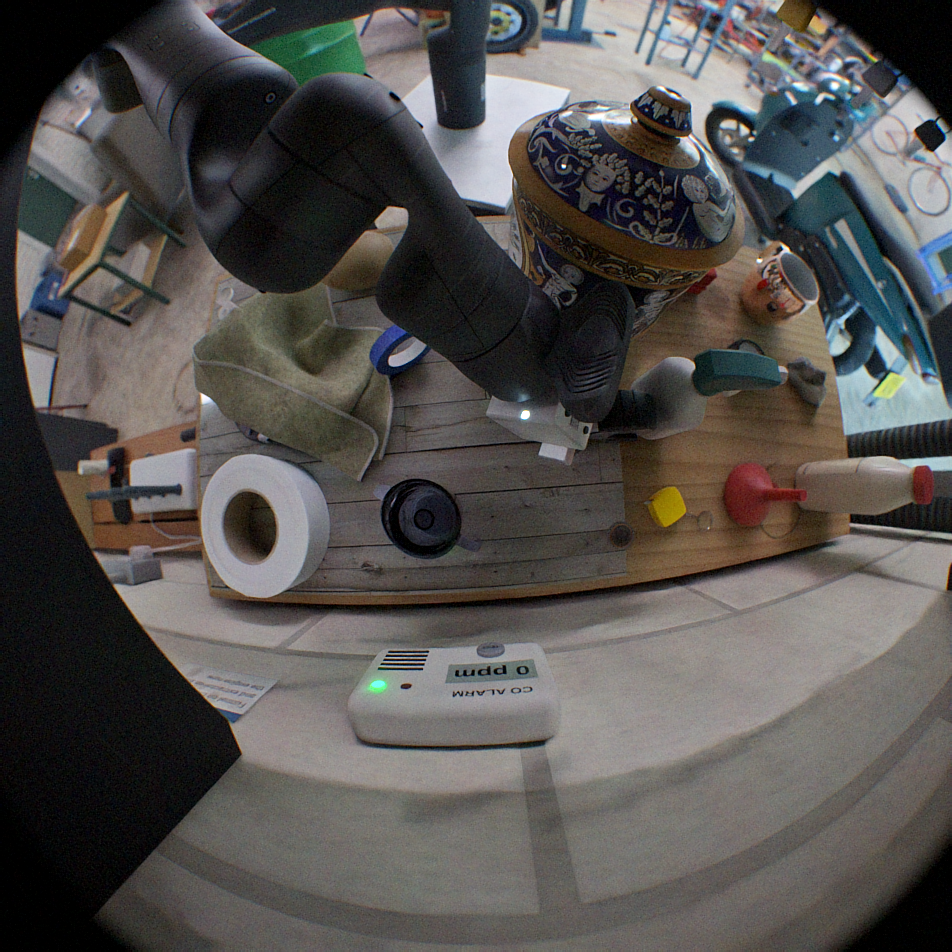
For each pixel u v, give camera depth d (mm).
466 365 194
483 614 375
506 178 410
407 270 139
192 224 1175
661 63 1175
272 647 281
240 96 59
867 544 339
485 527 373
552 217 169
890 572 223
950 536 216
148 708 78
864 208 445
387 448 373
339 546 373
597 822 96
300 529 319
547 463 373
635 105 110
